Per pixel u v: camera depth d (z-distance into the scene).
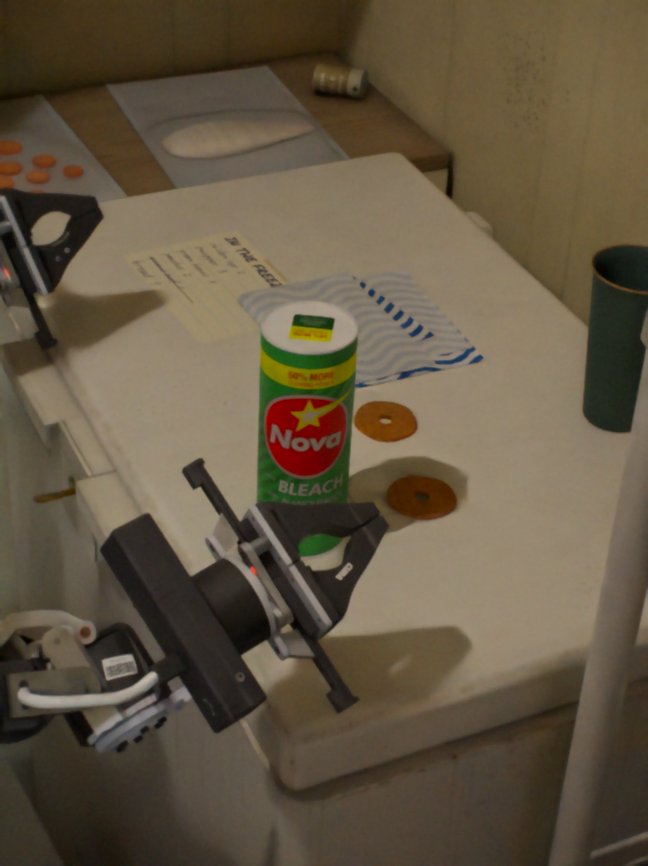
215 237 1.547
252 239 1.548
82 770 1.695
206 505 1.216
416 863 1.159
